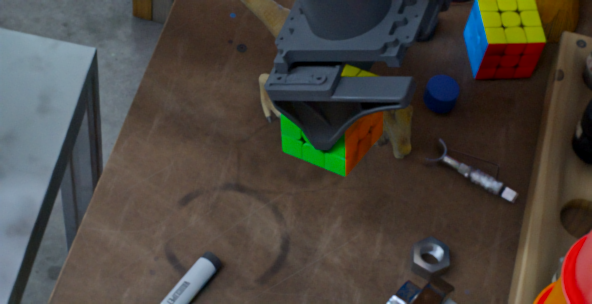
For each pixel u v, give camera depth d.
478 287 1.022
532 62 1.127
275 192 1.052
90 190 1.353
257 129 1.086
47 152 1.126
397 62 0.770
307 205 1.049
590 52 1.090
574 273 0.711
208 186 1.049
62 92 1.164
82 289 0.984
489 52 1.106
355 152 0.882
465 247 1.042
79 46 1.196
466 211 1.062
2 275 1.054
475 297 1.017
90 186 1.345
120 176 1.045
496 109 1.125
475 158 1.068
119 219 1.022
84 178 1.333
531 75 1.151
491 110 1.124
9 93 1.157
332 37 0.787
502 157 1.097
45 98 1.158
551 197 1.033
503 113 1.124
